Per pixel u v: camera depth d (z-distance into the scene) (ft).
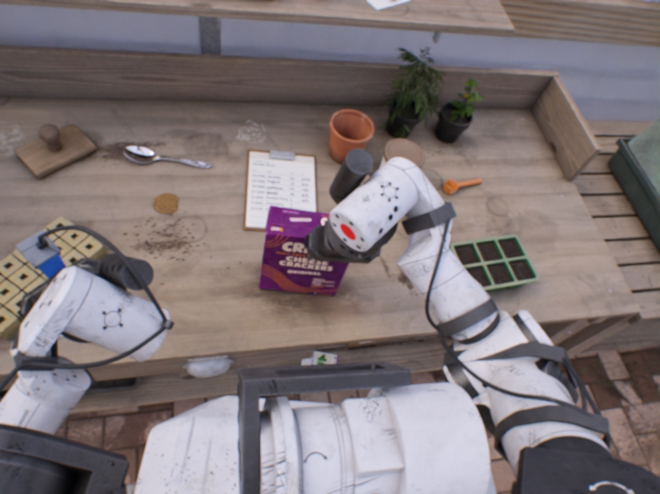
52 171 3.374
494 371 1.899
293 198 3.638
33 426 1.612
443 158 4.202
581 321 3.999
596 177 4.694
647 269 4.180
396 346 5.302
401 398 0.807
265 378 0.742
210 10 3.006
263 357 3.359
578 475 1.183
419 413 0.782
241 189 3.625
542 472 1.211
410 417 0.773
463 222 3.857
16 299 2.766
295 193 3.667
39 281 2.846
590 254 3.928
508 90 4.505
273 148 3.900
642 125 5.293
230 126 3.940
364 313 3.268
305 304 3.222
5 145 3.446
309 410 0.799
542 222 4.017
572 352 4.942
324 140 4.052
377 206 1.848
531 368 1.802
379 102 4.366
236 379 4.796
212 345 2.961
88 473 1.042
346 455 0.741
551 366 1.787
